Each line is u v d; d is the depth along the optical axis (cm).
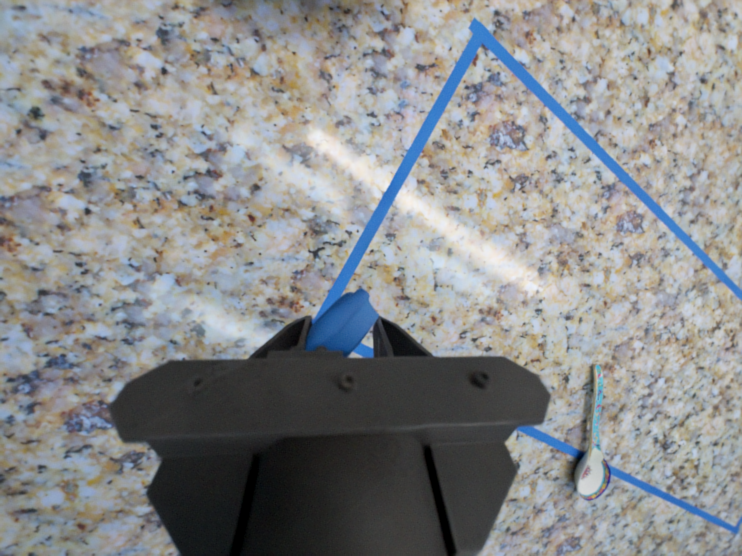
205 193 25.1
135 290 24.9
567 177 34.1
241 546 6.9
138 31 22.3
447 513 7.5
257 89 24.9
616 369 41.1
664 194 38.4
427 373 7.5
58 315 23.8
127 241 24.2
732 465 52.3
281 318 28.3
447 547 7.4
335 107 26.7
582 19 31.5
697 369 45.6
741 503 55.1
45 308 23.5
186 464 8.0
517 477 39.5
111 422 26.0
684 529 51.6
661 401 44.6
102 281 24.2
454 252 31.9
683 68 36.0
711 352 45.9
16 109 21.3
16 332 23.3
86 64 21.9
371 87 27.2
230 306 27.0
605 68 33.2
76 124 22.2
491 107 30.5
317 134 26.6
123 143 23.1
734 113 39.3
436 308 32.4
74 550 26.8
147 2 22.2
